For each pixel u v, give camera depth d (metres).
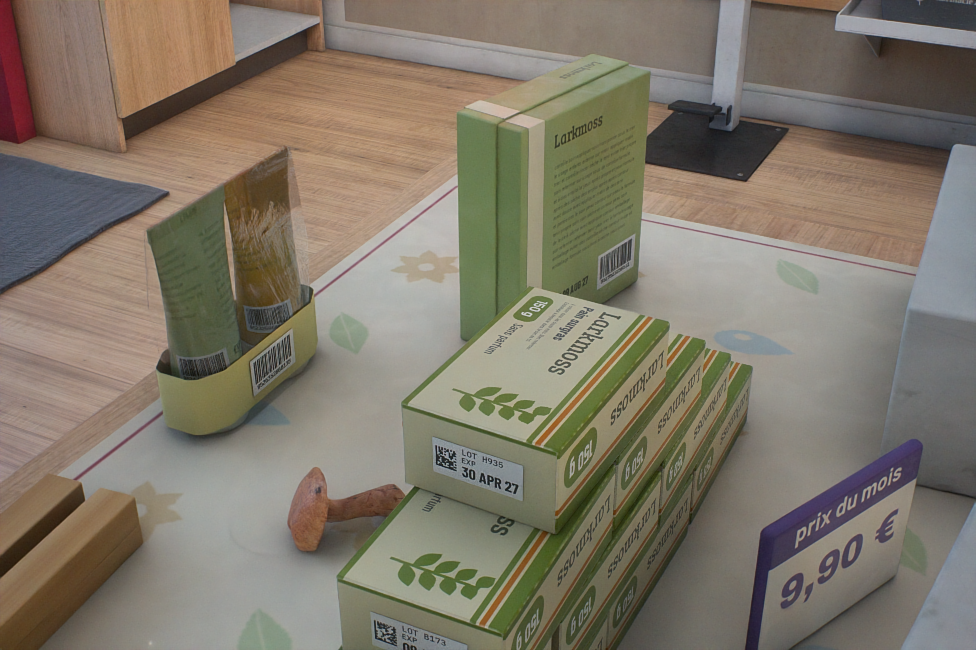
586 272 0.765
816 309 0.790
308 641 0.542
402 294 0.809
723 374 0.601
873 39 2.912
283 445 0.666
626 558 0.509
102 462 0.654
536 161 0.684
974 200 0.691
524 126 0.671
